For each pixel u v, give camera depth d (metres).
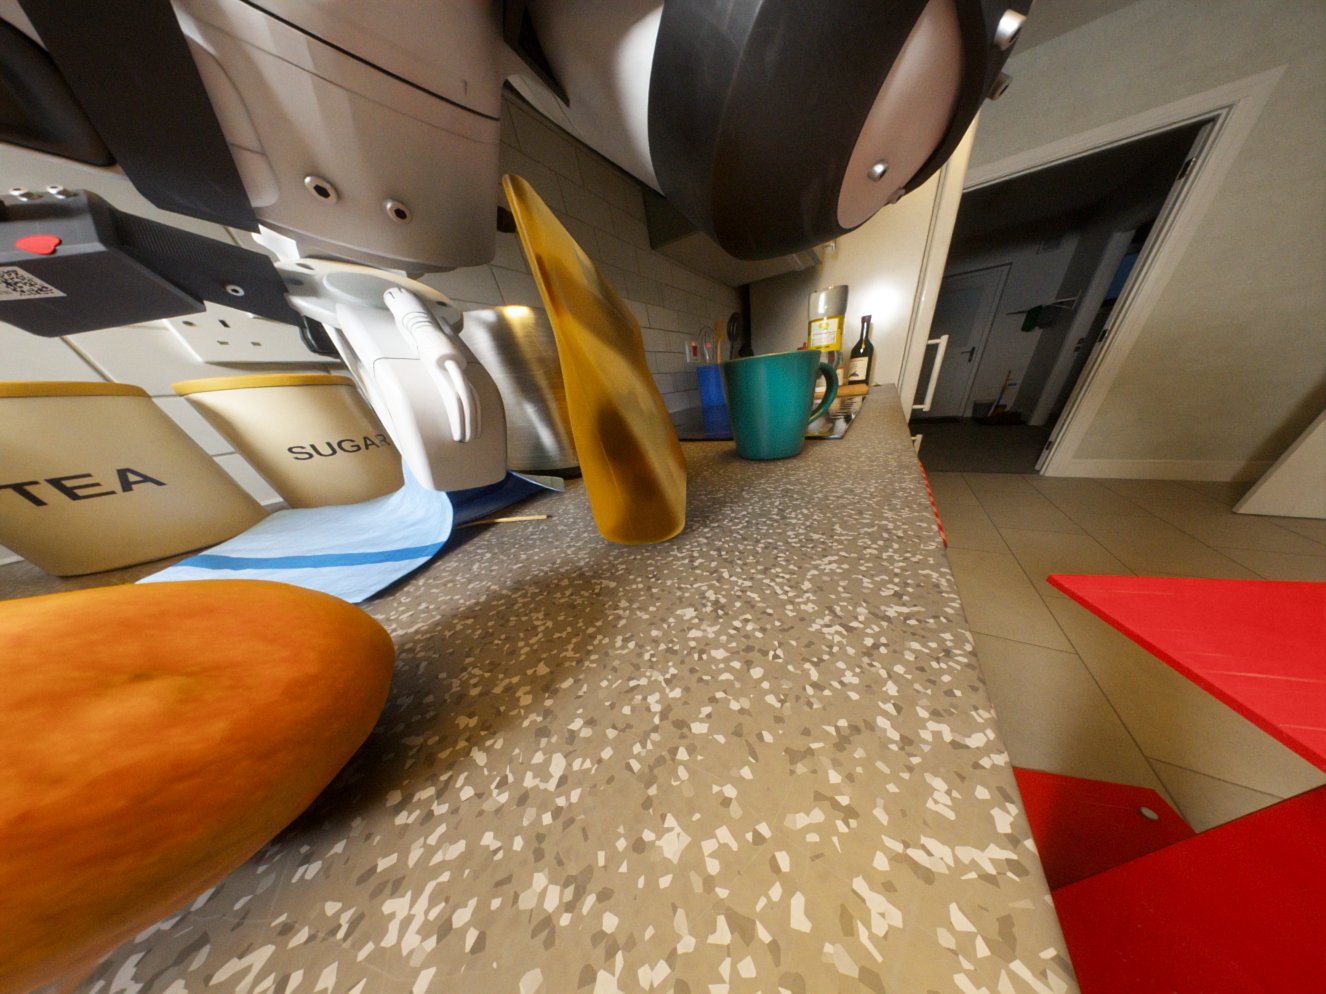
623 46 0.081
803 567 0.132
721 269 1.068
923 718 0.072
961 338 3.981
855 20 0.062
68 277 0.089
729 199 0.094
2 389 0.176
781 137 0.078
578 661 0.098
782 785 0.063
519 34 0.091
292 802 0.052
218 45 0.063
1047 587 1.116
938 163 0.099
